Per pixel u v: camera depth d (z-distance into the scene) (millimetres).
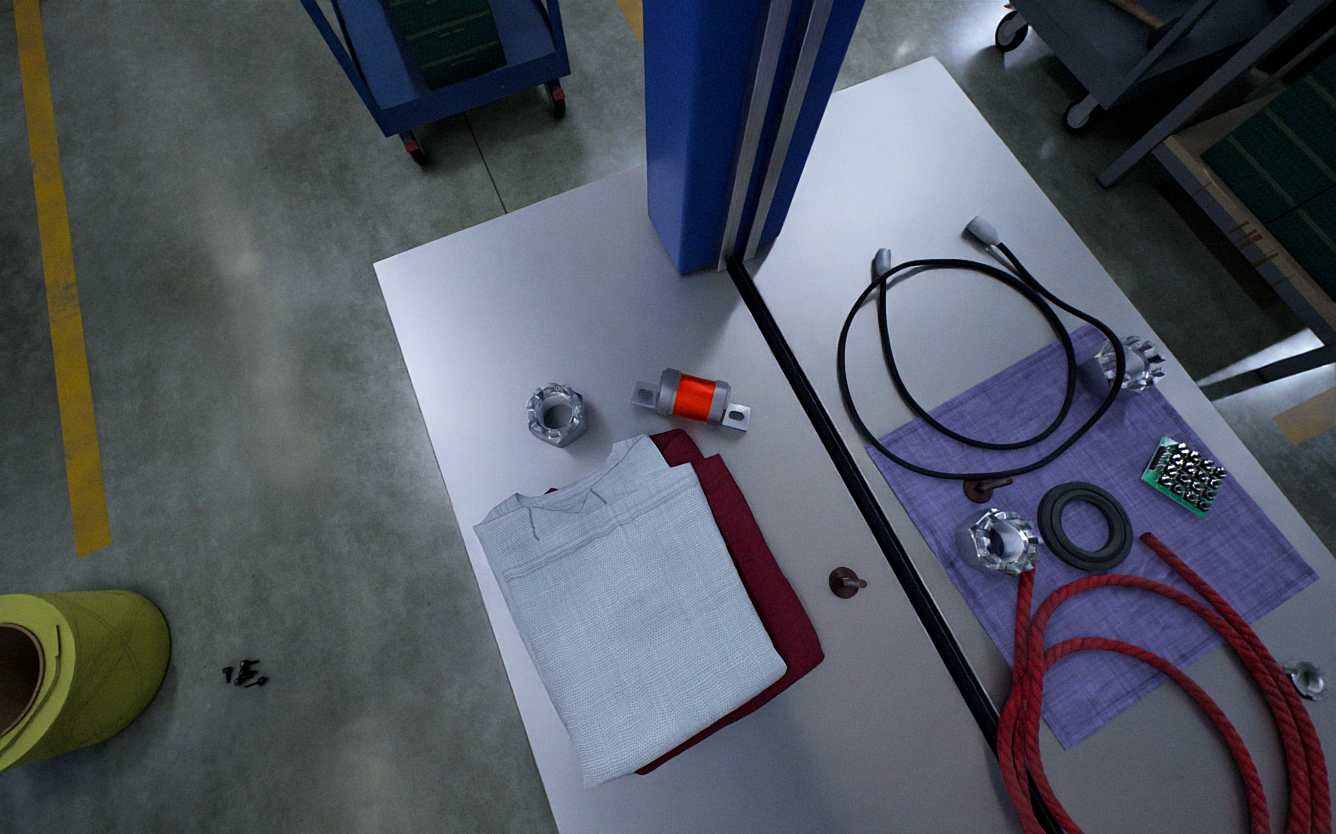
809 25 260
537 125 1458
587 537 375
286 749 1022
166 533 1144
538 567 372
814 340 440
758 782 348
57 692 885
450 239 473
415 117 1279
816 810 343
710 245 429
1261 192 1113
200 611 1097
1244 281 1294
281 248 1351
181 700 1049
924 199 480
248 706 1044
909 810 343
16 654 1002
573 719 339
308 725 1033
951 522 395
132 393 1240
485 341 443
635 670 345
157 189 1409
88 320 1297
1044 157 1408
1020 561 364
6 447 1205
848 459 419
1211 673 364
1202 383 1219
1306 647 368
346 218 1376
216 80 1518
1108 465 406
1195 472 399
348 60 1106
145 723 1037
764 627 367
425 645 1073
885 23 1554
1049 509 390
